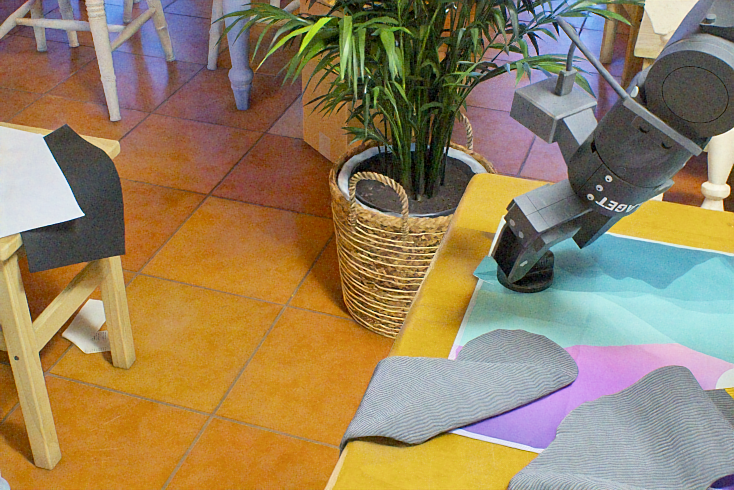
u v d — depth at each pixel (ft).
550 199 2.182
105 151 5.236
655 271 2.620
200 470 5.385
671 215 2.852
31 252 4.617
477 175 3.041
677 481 2.000
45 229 4.706
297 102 9.077
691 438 2.029
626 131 2.035
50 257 4.718
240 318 6.470
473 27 5.422
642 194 2.145
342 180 6.095
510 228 2.281
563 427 2.125
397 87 5.424
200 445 5.537
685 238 2.755
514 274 2.367
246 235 7.271
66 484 5.298
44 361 6.107
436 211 5.870
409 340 2.382
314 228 7.355
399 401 2.155
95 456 5.464
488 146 8.418
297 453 5.492
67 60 9.789
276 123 8.734
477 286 2.559
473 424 2.147
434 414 2.101
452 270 2.621
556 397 2.219
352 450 2.089
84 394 5.869
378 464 2.053
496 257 2.442
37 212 4.725
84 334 6.313
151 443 5.547
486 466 2.051
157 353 6.178
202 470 5.385
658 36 6.579
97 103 9.029
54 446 5.350
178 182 7.885
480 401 2.139
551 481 1.920
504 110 8.978
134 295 6.665
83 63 9.735
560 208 2.178
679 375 2.150
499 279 2.563
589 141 2.165
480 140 8.505
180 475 5.354
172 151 8.299
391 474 2.031
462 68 5.419
